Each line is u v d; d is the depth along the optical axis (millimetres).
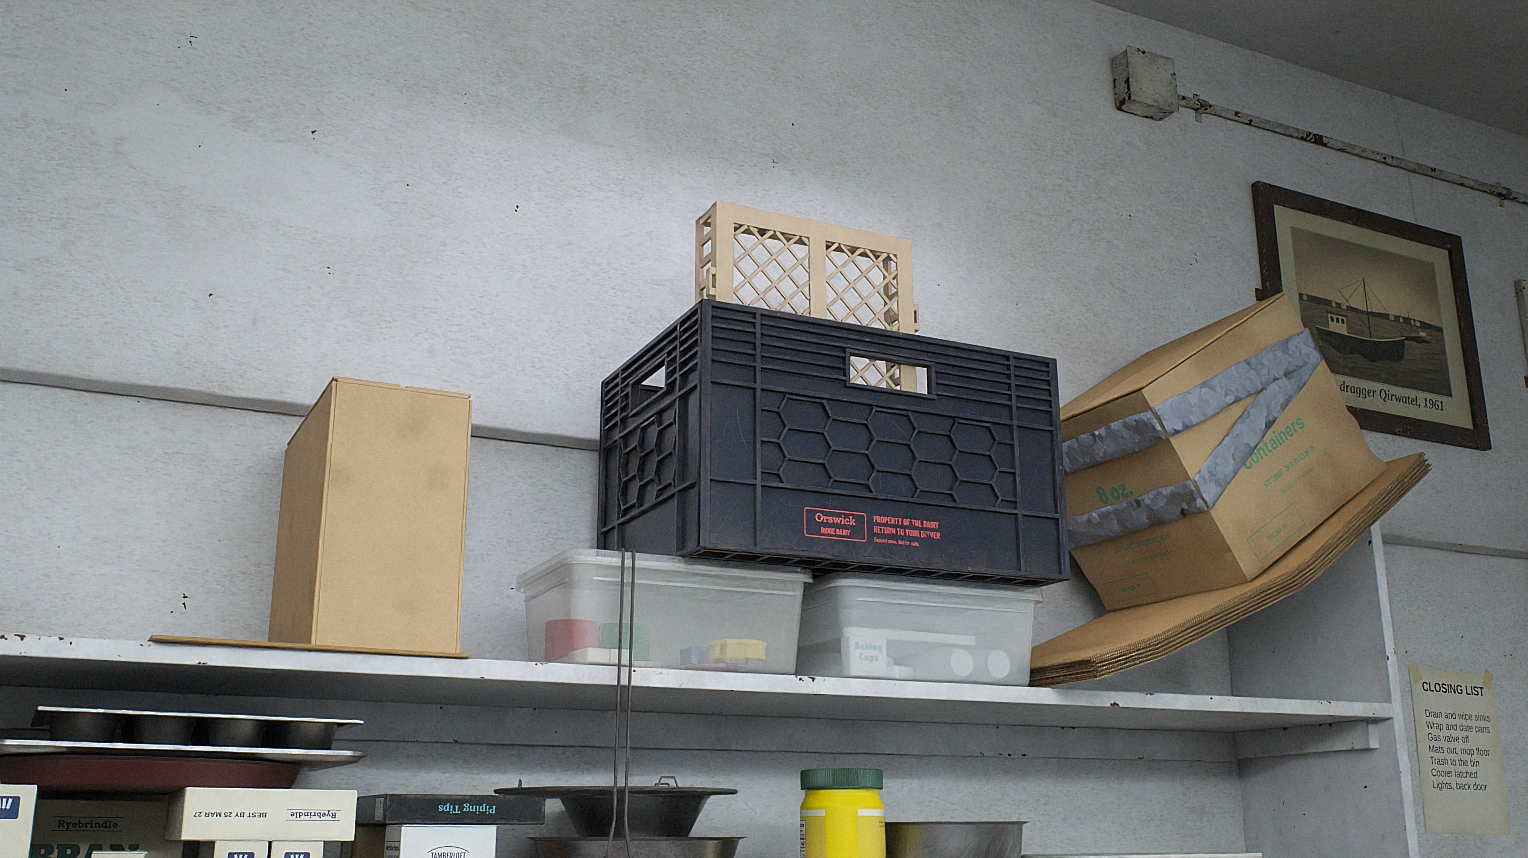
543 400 1820
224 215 1700
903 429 1656
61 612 1558
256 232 1712
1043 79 2358
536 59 1943
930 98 2238
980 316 2170
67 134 1642
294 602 1489
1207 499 1861
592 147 1946
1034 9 2391
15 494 1567
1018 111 2314
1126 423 1904
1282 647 2181
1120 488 1979
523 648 1778
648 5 2047
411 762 1683
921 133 2211
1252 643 2238
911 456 1651
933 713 1848
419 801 1463
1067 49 2401
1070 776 2089
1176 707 1814
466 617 1756
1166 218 2402
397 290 1772
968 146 2247
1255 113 2573
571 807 1609
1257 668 2222
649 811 1579
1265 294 2449
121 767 1287
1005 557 1673
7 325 1561
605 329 1885
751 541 1532
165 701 1563
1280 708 1891
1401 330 2586
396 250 1784
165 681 1459
